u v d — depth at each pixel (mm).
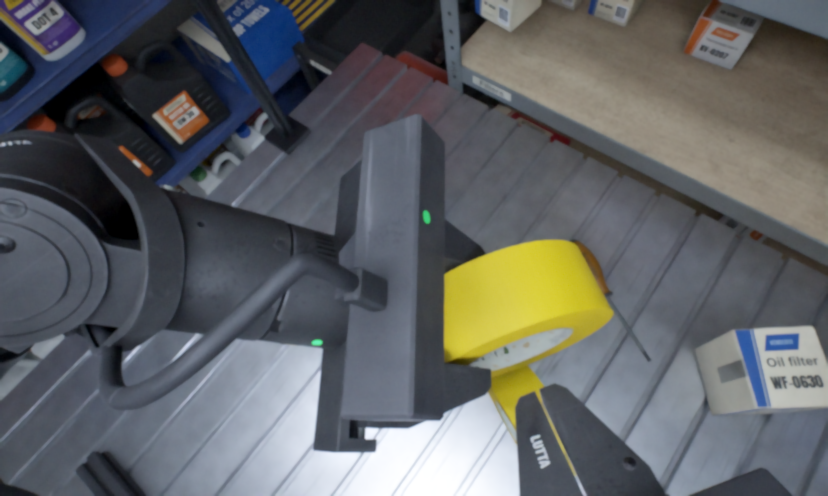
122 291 165
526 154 753
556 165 738
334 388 218
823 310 605
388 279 176
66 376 691
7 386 1326
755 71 838
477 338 260
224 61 1316
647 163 799
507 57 919
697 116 813
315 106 847
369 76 862
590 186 716
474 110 802
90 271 156
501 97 916
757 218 737
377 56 881
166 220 170
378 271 179
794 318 604
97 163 184
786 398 474
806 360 487
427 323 173
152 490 608
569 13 948
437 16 1369
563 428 257
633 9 892
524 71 900
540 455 252
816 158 755
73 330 174
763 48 857
